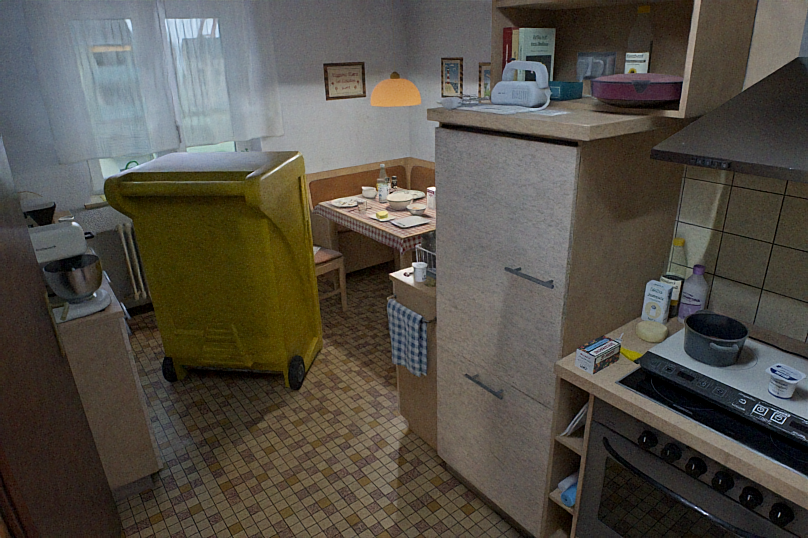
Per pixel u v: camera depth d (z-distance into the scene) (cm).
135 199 271.3
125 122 355.3
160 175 265.0
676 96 143.3
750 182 164.6
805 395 134.0
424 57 468.0
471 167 175.9
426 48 462.9
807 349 161.1
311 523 220.3
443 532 214.4
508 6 182.3
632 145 156.8
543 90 169.0
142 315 405.7
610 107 159.3
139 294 392.7
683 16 166.5
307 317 330.9
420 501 229.9
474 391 205.7
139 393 223.0
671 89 141.9
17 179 335.8
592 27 192.8
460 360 208.1
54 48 327.6
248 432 275.6
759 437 128.9
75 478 163.6
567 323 163.1
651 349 157.8
